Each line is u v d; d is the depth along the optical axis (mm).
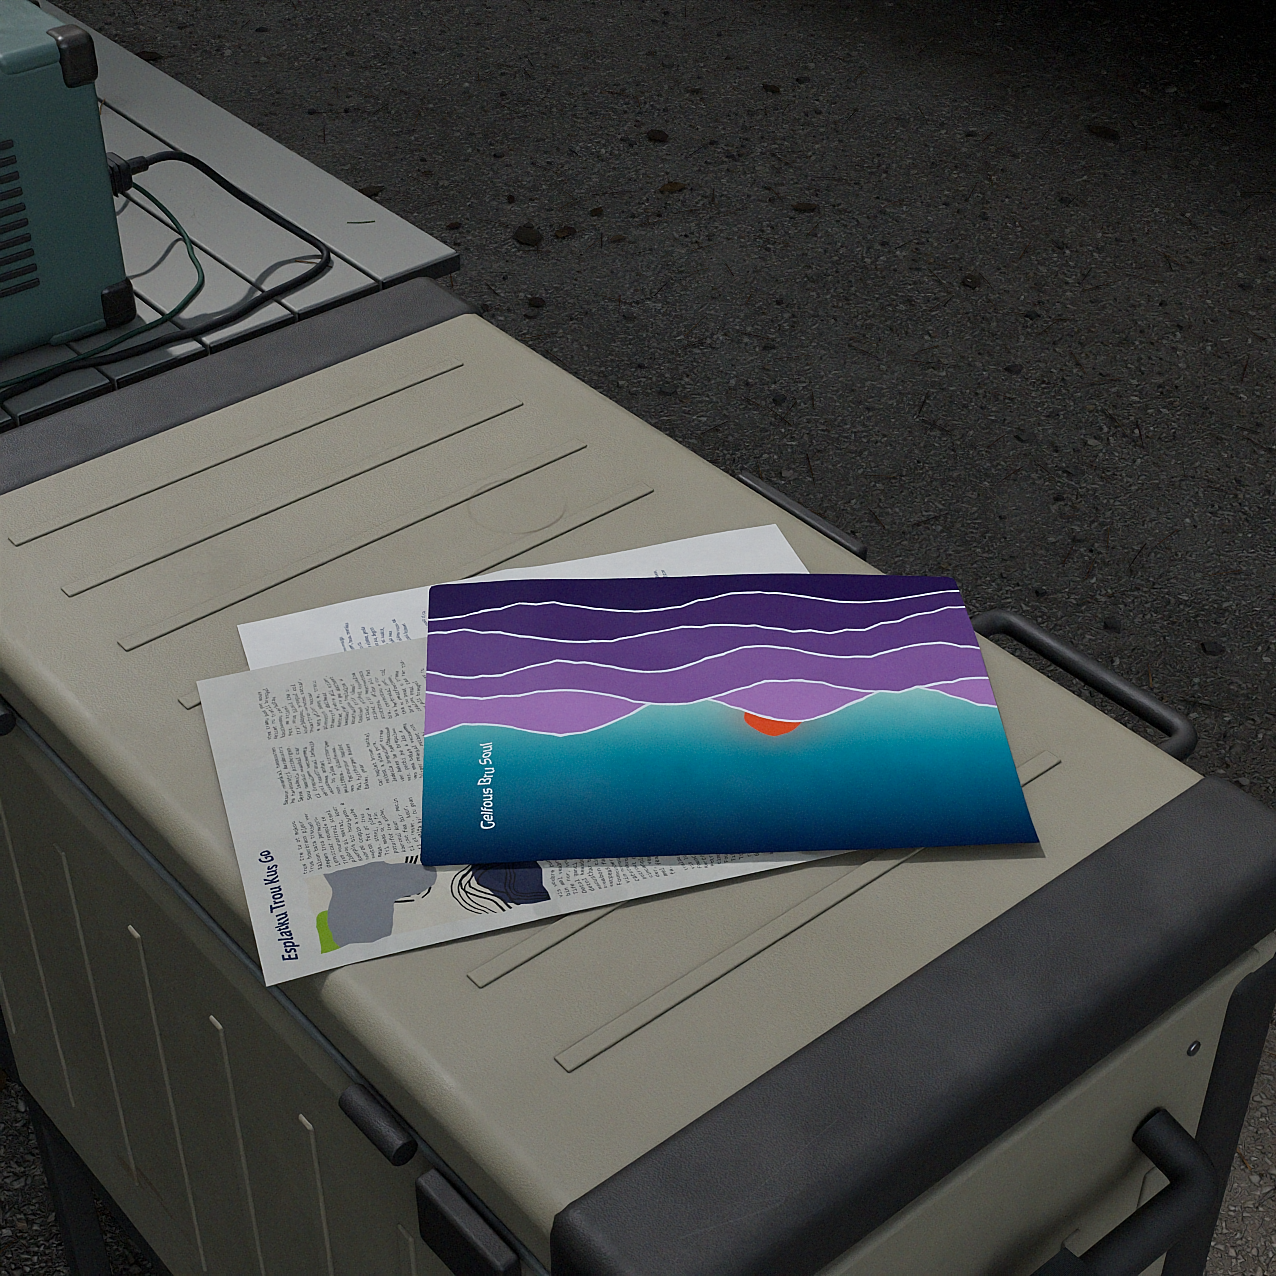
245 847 971
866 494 2625
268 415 1268
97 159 1417
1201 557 2521
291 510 1189
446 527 1176
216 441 1245
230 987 1009
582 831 977
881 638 1092
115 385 1454
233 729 1037
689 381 2836
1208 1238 1147
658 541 1166
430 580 1138
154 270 1569
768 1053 879
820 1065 871
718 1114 852
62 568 1146
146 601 1123
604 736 1030
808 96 3555
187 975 1056
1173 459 2688
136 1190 1322
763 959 921
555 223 3194
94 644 1094
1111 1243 962
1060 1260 952
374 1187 961
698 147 3401
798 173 3327
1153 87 3585
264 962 921
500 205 3240
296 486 1208
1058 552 2529
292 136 3432
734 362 2875
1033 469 2669
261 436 1247
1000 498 2619
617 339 2923
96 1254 1594
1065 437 2728
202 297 1537
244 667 1077
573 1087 865
